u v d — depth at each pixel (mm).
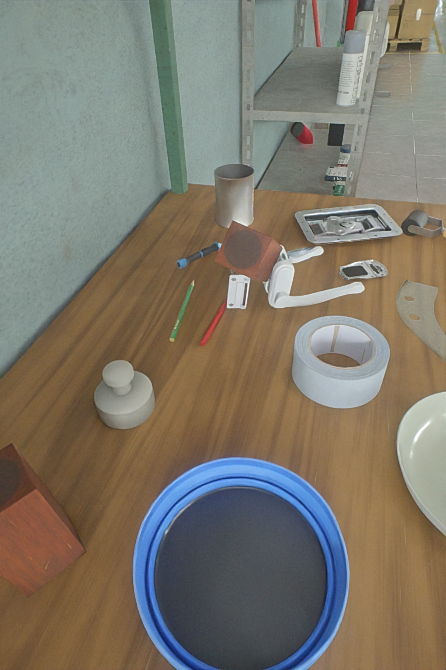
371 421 510
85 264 762
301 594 375
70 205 696
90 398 550
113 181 807
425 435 484
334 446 486
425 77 5064
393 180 3056
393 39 6119
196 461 478
